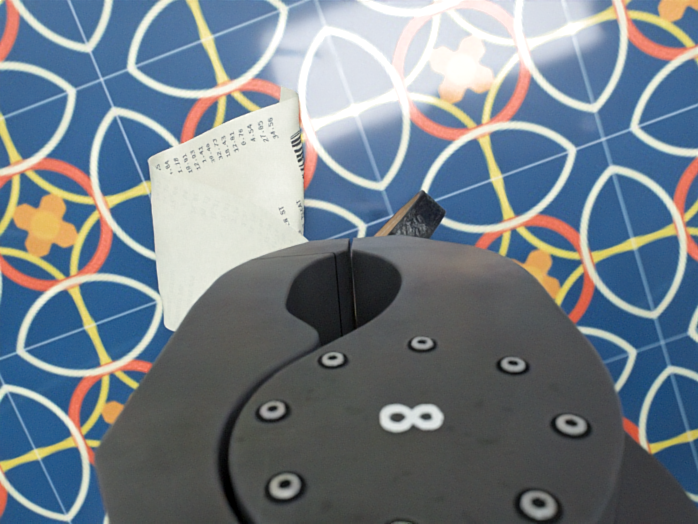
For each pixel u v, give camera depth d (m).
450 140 0.224
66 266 0.231
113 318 0.234
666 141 0.224
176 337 0.087
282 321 0.090
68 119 0.222
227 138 0.214
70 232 0.229
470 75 0.220
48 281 0.232
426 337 0.081
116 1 0.216
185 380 0.075
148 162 0.225
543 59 0.219
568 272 0.232
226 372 0.077
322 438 0.062
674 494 0.068
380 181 0.226
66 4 0.216
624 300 0.234
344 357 0.078
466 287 0.097
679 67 0.220
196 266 0.217
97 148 0.224
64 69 0.219
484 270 0.104
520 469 0.056
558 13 0.217
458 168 0.226
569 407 0.064
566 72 0.220
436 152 0.225
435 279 0.101
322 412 0.067
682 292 0.233
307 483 0.056
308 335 0.085
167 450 0.062
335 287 0.131
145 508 0.054
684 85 0.221
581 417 0.062
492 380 0.070
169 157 0.223
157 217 0.214
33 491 0.246
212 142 0.217
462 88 0.221
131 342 0.236
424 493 0.054
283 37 0.218
